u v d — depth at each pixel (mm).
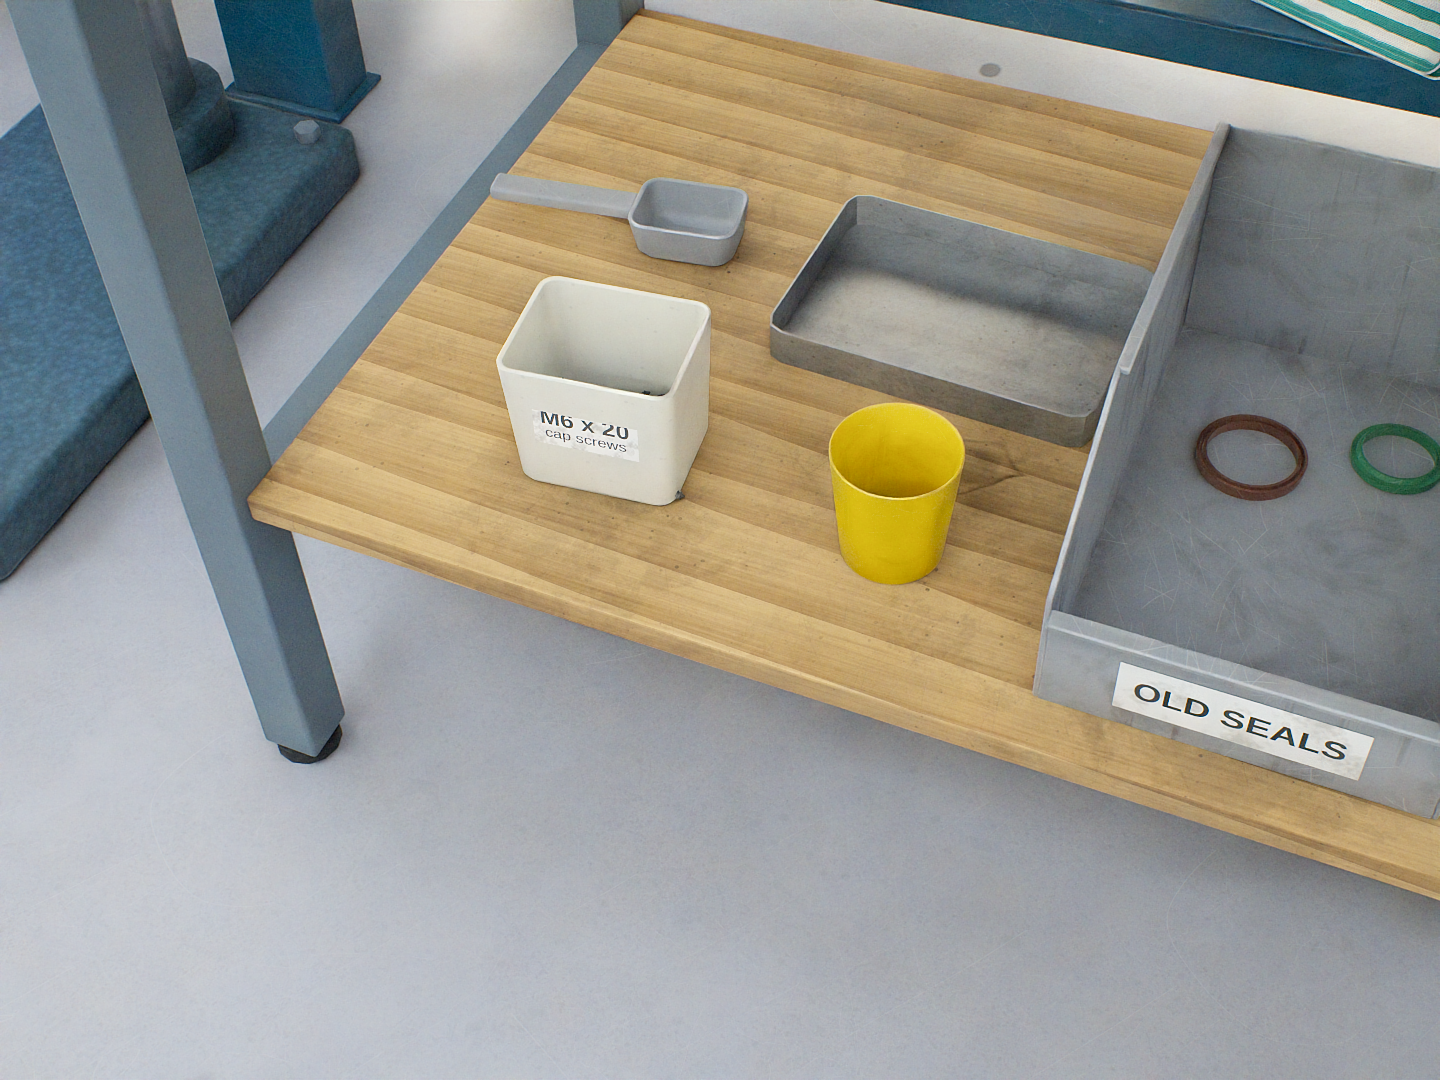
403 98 1755
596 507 1056
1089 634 897
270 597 1127
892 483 1034
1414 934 1145
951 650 981
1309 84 1340
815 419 1097
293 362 1518
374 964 1154
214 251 1528
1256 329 1115
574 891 1184
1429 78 1280
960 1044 1106
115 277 952
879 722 1263
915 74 1322
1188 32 1349
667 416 996
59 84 863
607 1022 1123
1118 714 941
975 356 1125
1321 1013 1112
